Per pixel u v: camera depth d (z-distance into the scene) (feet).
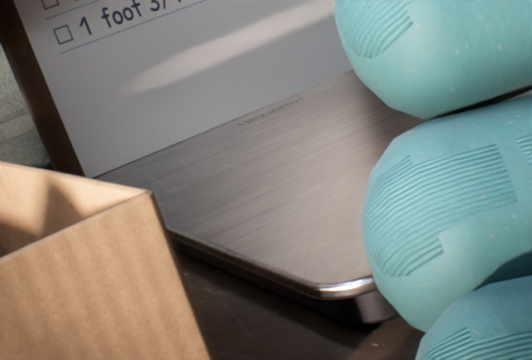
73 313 1.076
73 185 1.275
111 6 2.439
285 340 1.408
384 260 0.307
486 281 0.296
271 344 1.409
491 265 0.295
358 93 2.103
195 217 1.682
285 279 1.356
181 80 2.463
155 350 1.117
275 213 1.588
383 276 0.312
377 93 0.339
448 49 0.316
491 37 0.316
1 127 2.527
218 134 2.134
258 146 1.963
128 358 1.102
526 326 0.257
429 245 0.297
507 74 0.324
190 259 1.813
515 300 0.265
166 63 2.458
